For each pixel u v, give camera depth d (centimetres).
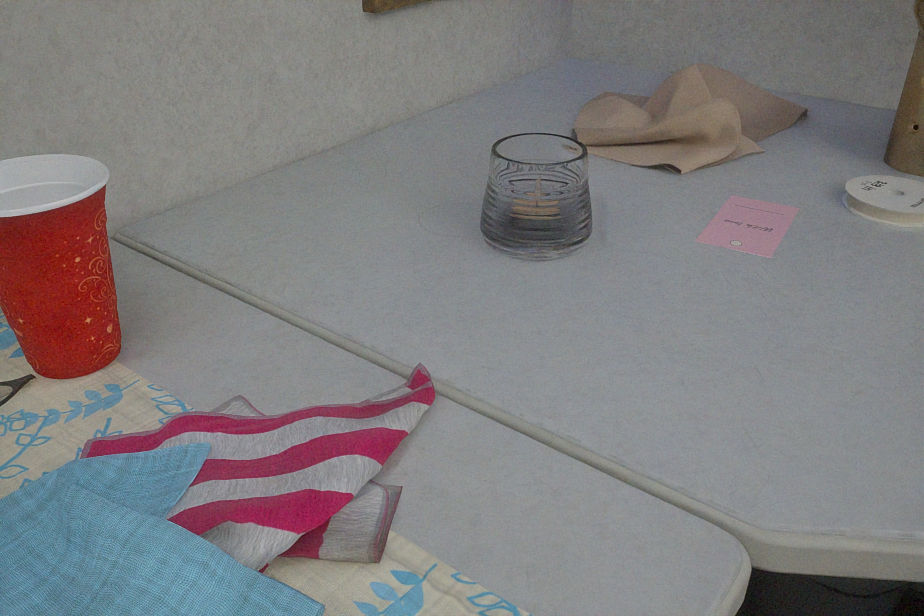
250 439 39.8
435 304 52.0
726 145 74.4
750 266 56.1
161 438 39.9
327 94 76.6
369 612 31.3
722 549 34.1
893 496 36.7
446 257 57.7
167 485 36.5
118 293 53.6
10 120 54.4
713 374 45.0
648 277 54.8
